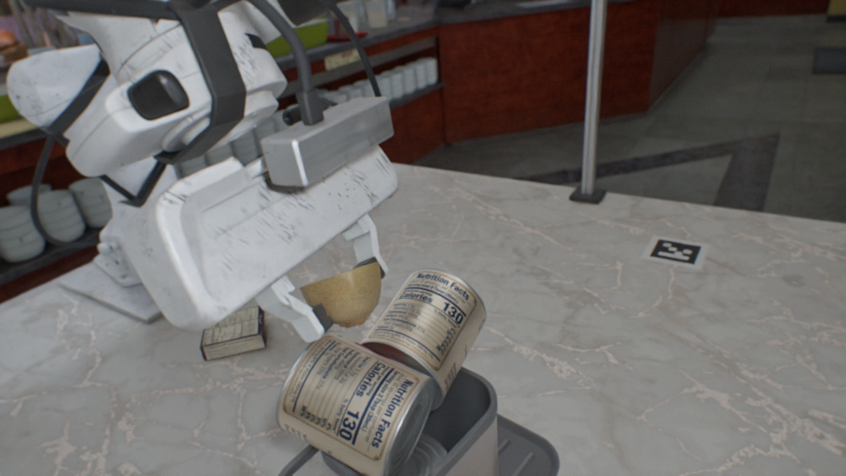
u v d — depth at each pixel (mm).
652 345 730
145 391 738
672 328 758
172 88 293
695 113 4278
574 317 798
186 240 284
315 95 298
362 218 399
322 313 349
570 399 657
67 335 873
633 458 578
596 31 1006
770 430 596
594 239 998
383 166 423
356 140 319
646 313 792
